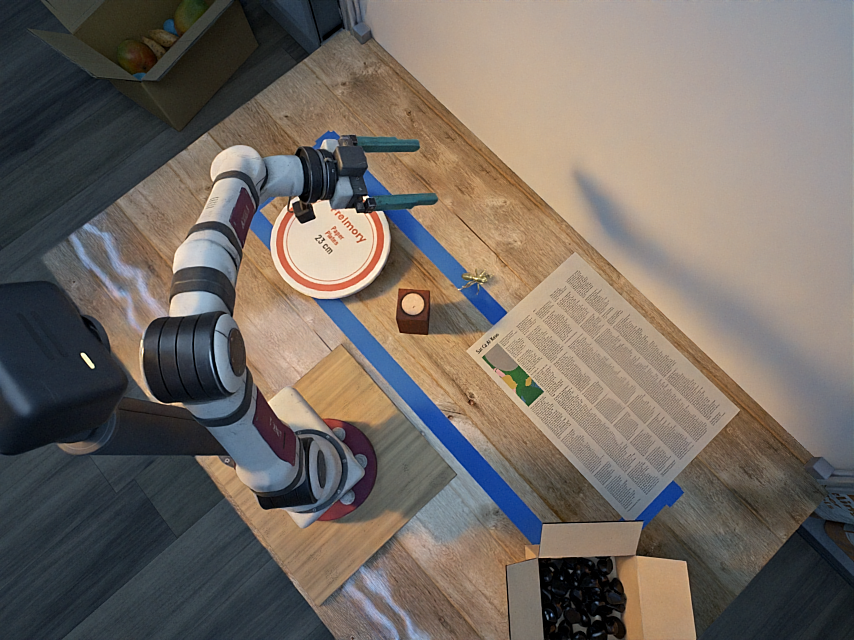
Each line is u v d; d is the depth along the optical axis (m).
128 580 1.616
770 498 0.979
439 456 0.992
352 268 1.047
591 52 0.735
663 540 0.965
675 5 0.590
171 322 0.438
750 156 0.650
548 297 1.074
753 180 0.671
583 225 1.068
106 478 1.687
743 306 0.855
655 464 0.996
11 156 1.959
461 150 1.155
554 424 1.016
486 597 0.948
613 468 0.995
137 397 1.745
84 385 0.326
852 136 0.539
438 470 0.986
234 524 1.649
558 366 1.041
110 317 1.079
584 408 1.022
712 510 0.976
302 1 1.729
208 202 0.562
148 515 1.659
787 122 0.583
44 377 0.313
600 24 0.689
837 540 1.422
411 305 0.953
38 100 2.013
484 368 1.043
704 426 1.010
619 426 1.013
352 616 0.944
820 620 1.562
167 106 1.852
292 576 0.961
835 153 0.565
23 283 0.350
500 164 1.145
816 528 1.481
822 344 0.775
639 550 0.962
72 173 1.939
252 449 0.545
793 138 0.590
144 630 1.583
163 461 1.696
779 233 0.696
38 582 1.619
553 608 0.903
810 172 0.602
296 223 1.071
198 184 1.145
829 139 0.559
